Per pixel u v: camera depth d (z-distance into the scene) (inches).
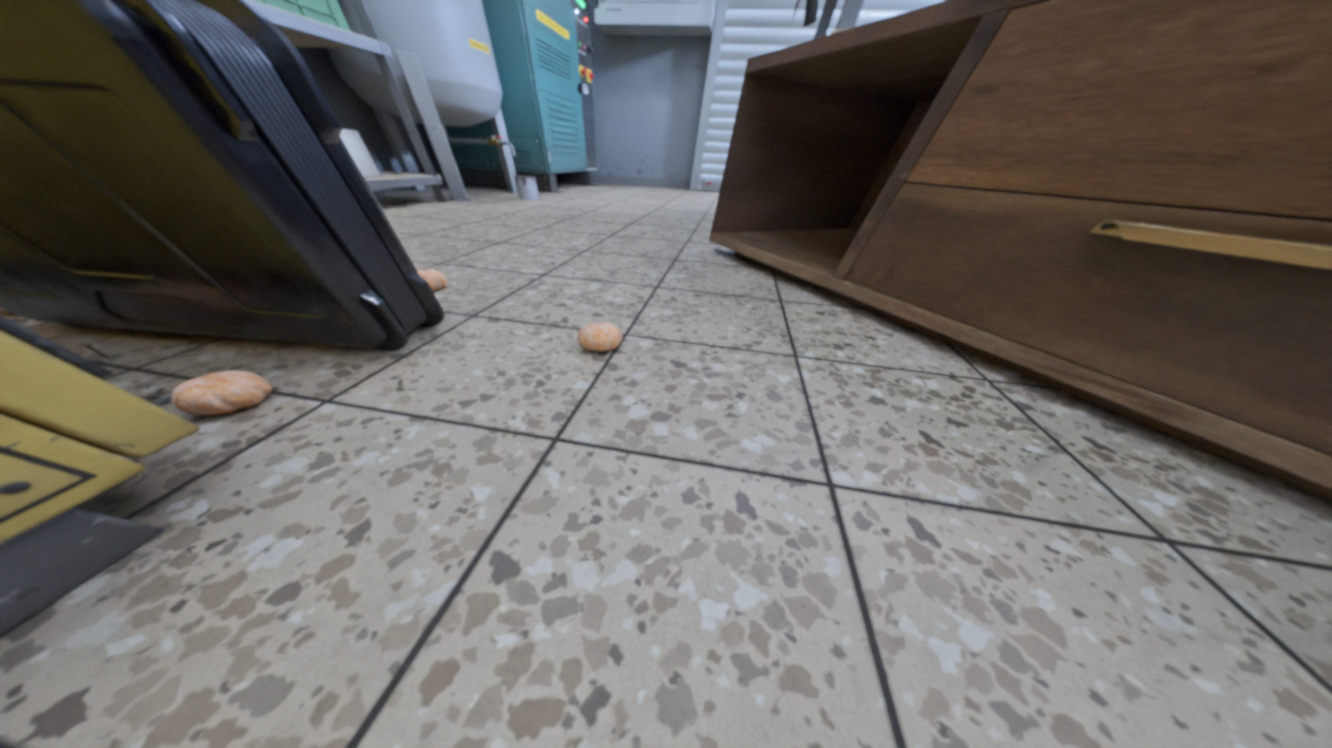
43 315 14.84
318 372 14.40
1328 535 10.08
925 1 64.62
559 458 11.08
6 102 8.29
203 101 8.36
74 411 6.60
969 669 6.92
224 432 11.29
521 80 59.25
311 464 10.38
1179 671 7.07
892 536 9.33
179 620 6.94
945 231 16.91
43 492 6.40
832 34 18.87
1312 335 9.77
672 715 6.13
